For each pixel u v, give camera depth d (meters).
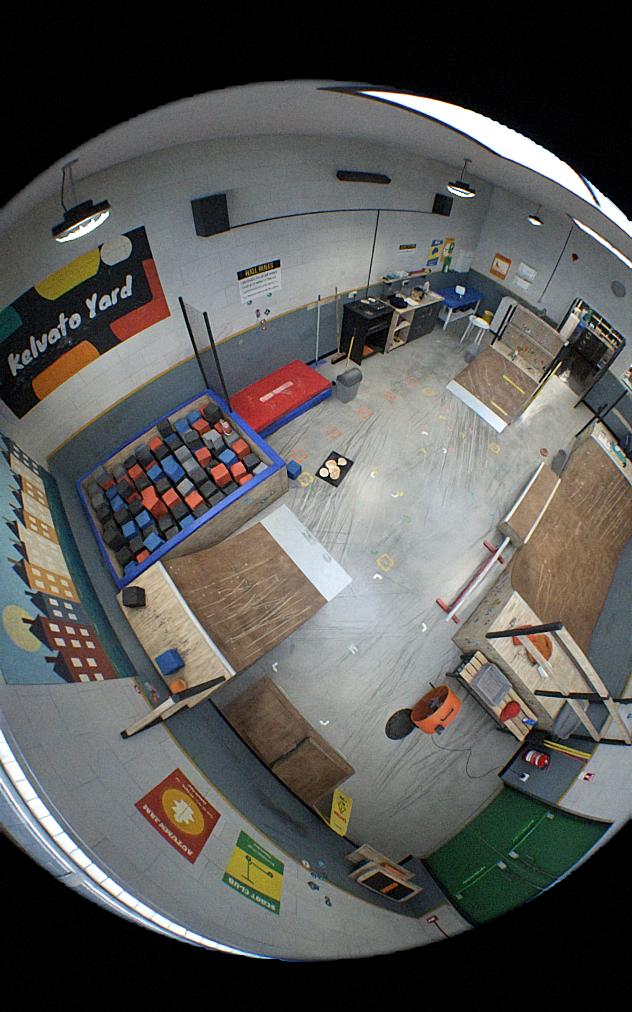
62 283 1.391
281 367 4.206
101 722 1.110
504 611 2.401
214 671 2.150
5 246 0.636
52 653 1.118
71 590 1.707
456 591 3.175
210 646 2.225
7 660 0.768
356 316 3.894
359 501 3.605
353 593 3.167
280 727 2.419
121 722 1.260
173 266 2.017
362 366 4.623
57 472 2.626
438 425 4.145
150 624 2.273
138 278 1.885
